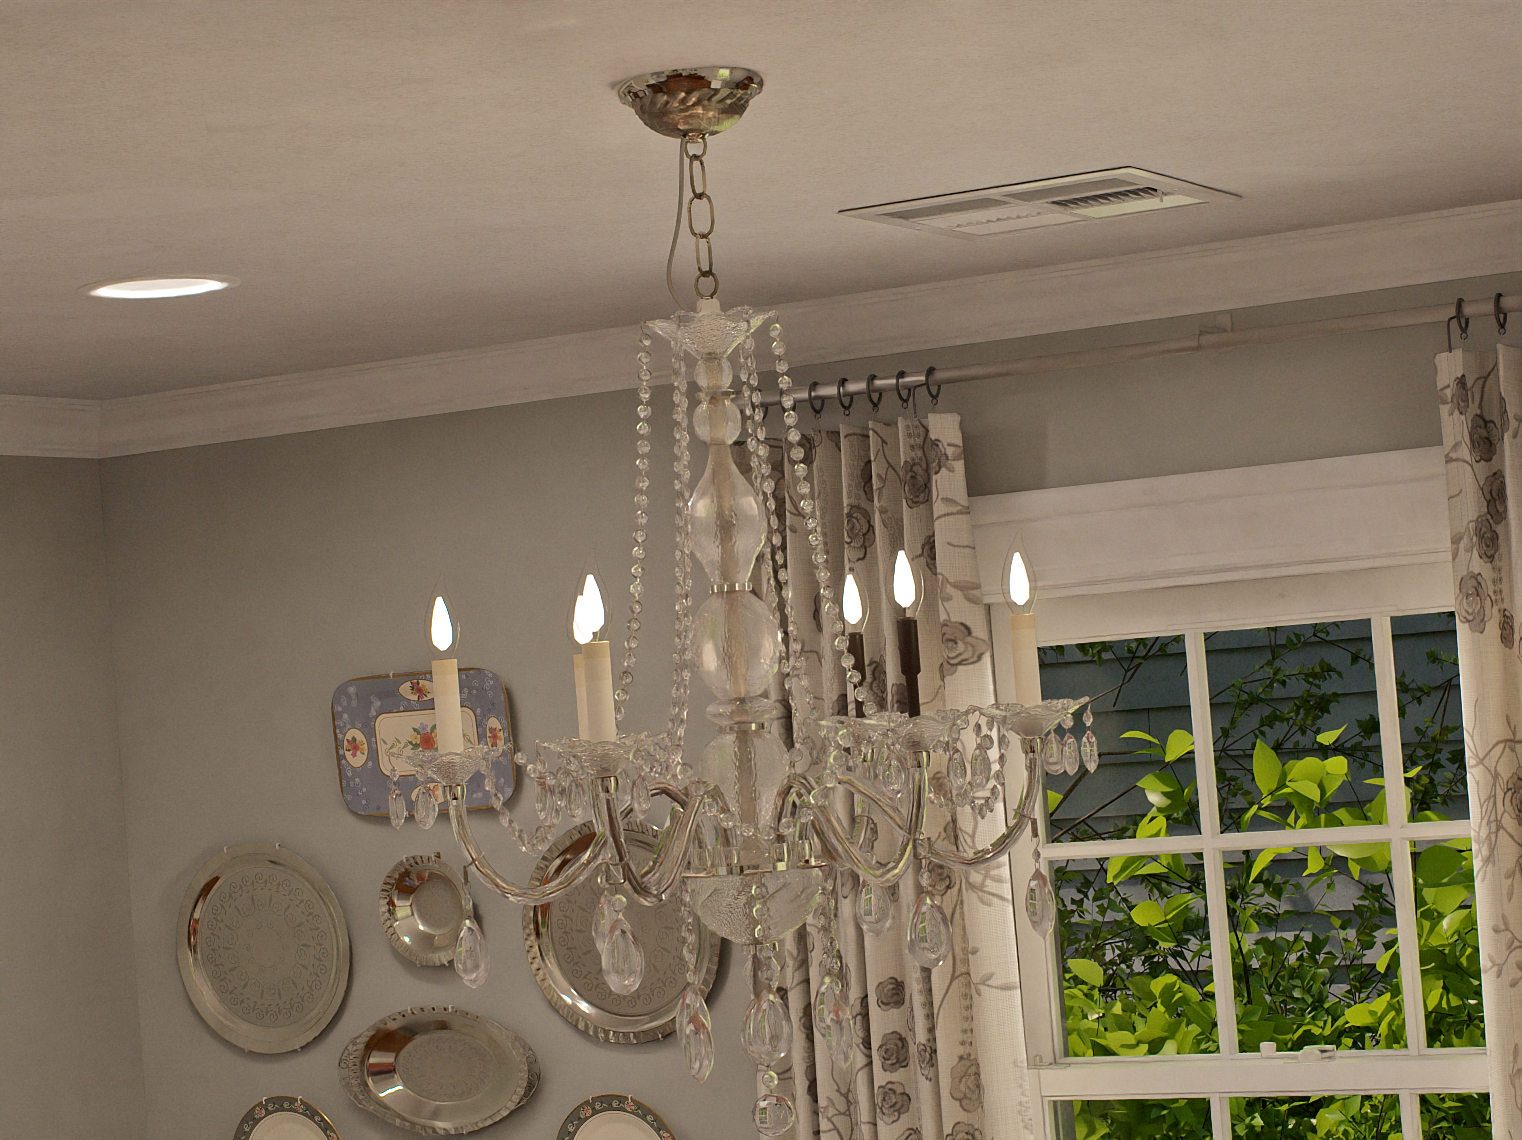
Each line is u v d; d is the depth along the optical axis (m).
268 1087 5.218
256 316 4.395
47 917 5.162
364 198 3.509
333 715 5.116
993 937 4.515
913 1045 4.589
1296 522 4.428
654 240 3.989
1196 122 3.450
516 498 5.004
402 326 4.627
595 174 3.474
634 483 4.911
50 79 2.772
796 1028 4.620
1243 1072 4.529
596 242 3.967
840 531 4.661
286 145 3.164
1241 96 3.315
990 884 4.519
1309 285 4.429
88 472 5.338
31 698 5.173
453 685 2.965
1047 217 4.030
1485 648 4.193
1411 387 4.377
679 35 2.798
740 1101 4.837
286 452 5.195
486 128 3.158
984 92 3.179
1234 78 3.212
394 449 5.103
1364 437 4.406
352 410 5.120
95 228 3.565
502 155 3.314
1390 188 4.048
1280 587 4.556
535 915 4.966
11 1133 5.050
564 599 4.967
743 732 2.971
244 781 5.235
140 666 5.326
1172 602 4.627
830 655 4.610
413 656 5.090
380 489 5.115
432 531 5.073
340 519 5.149
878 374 4.729
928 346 4.688
